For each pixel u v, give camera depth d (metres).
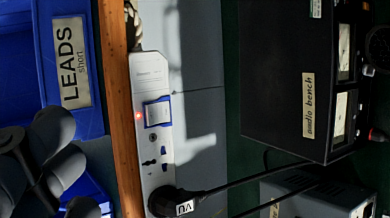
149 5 0.655
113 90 0.279
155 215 0.325
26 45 0.456
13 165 0.063
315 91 0.387
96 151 0.358
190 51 0.735
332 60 0.355
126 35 0.298
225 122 0.838
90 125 0.301
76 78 0.286
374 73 0.431
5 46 0.438
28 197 0.077
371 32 0.295
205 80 0.776
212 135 0.824
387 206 0.450
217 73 0.791
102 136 0.309
